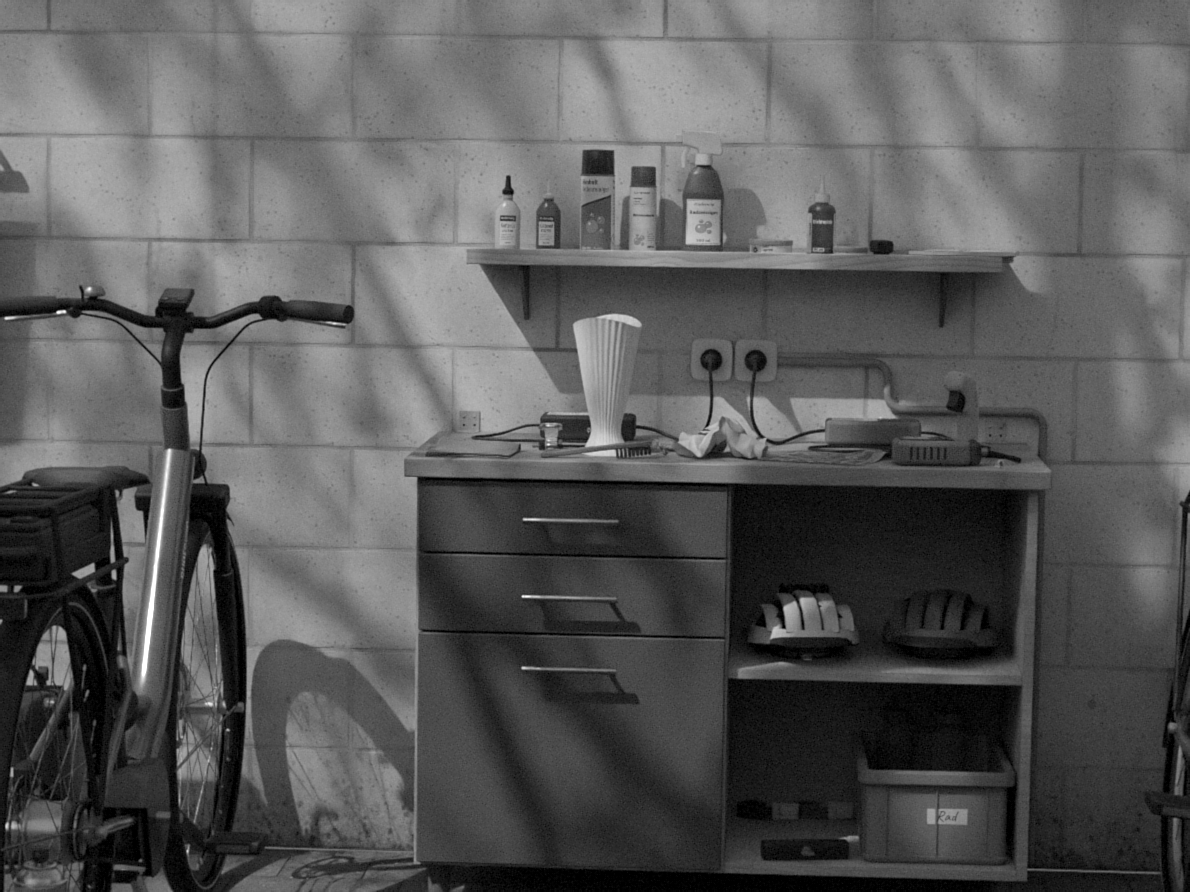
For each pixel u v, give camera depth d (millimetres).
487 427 5626
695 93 5538
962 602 5237
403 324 5616
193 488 5097
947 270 5365
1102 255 5521
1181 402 5540
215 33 5583
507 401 5619
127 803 4444
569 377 5607
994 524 5555
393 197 5593
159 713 4807
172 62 5594
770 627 5205
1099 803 5626
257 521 5672
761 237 5558
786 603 5229
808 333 5570
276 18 5573
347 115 5583
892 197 5535
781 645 5171
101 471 4346
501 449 5217
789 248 5438
